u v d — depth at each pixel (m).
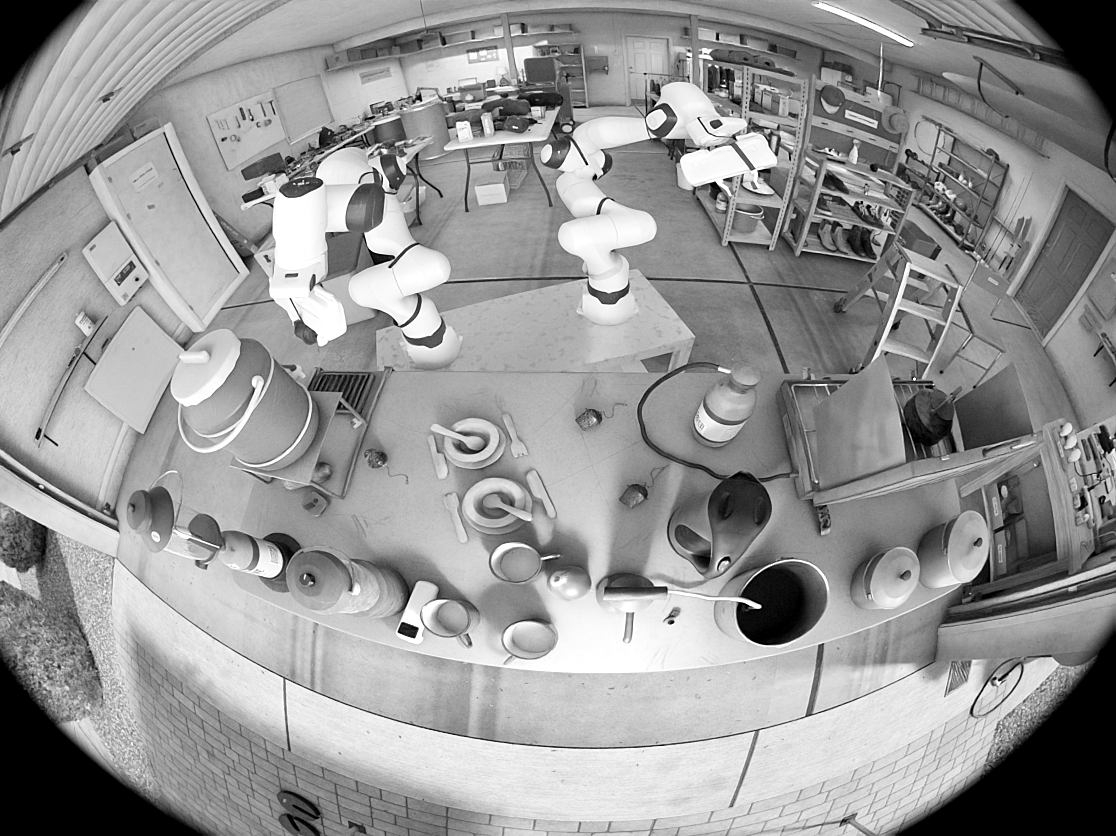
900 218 1.836
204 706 0.563
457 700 0.914
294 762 0.476
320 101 3.665
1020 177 1.104
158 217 1.663
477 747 0.743
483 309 1.293
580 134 0.906
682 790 0.474
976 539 0.371
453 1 2.346
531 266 2.430
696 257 2.390
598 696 0.914
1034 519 0.585
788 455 0.747
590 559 0.659
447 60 5.273
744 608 0.519
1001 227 1.834
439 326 1.060
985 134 1.296
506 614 0.596
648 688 0.916
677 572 0.622
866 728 0.435
